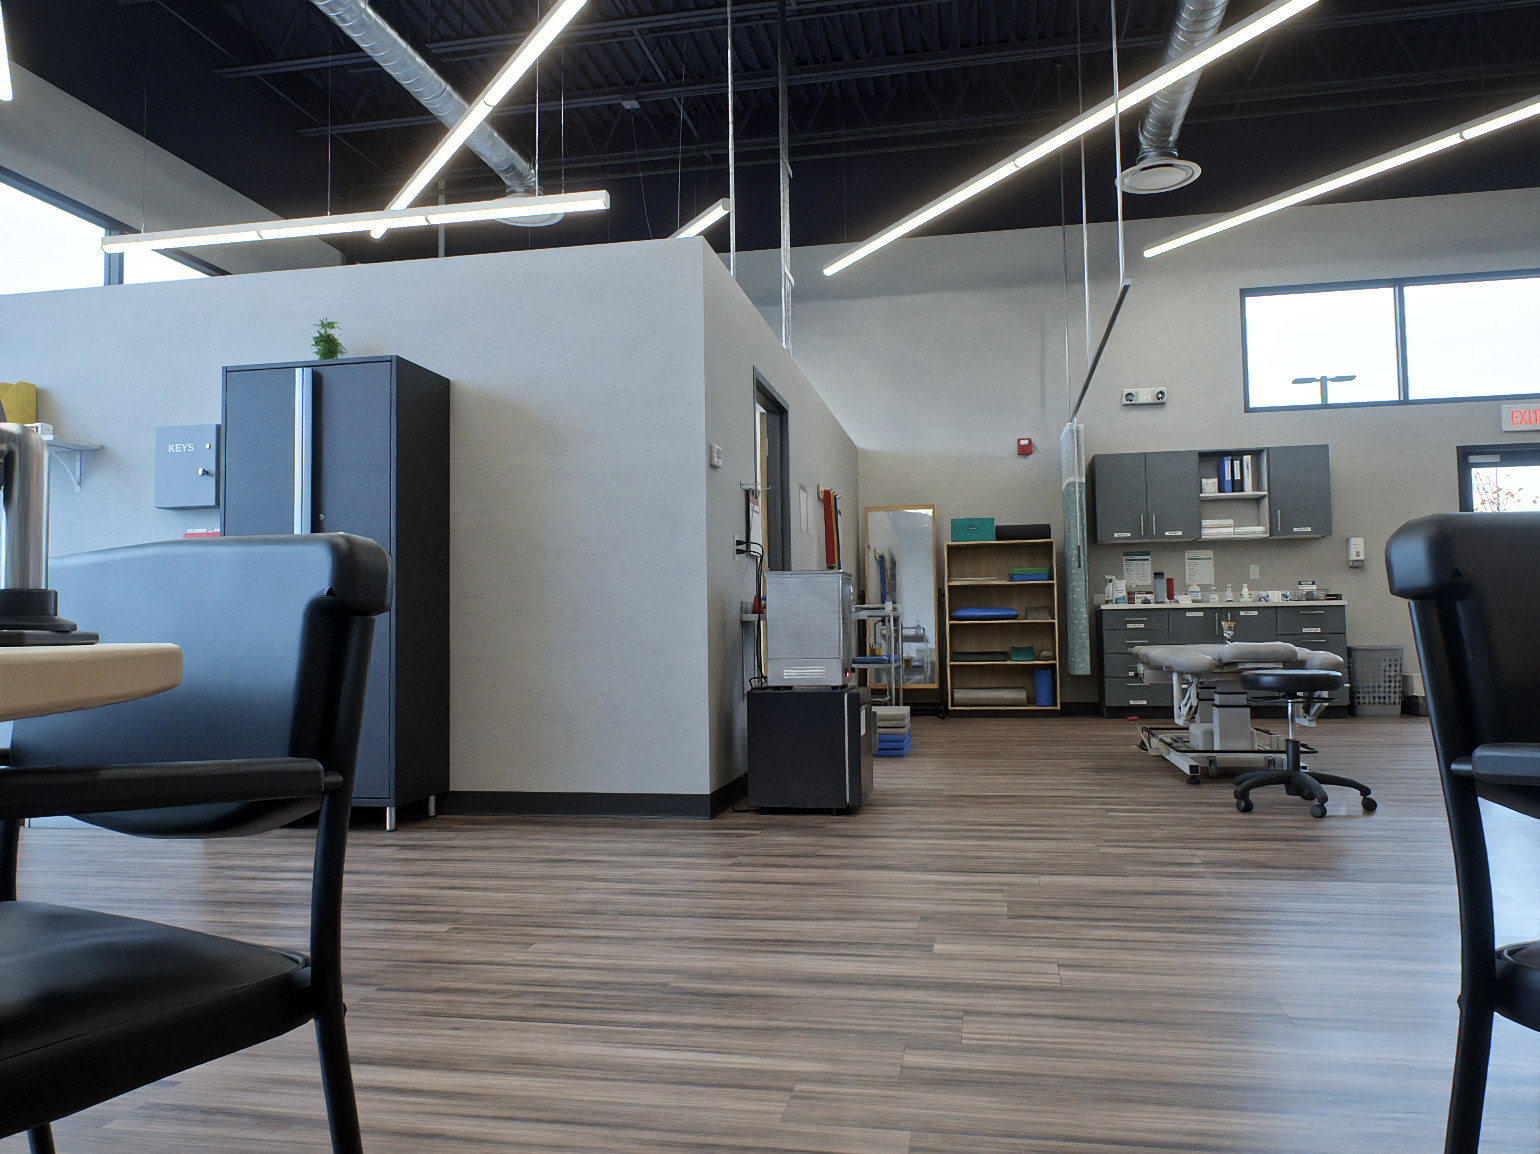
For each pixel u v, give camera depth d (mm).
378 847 3976
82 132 7261
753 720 4551
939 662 9785
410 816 4651
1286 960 2480
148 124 7841
